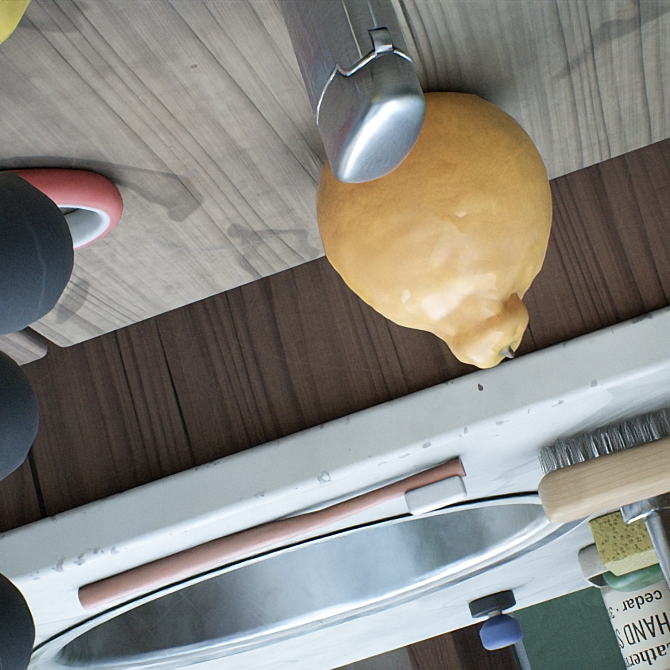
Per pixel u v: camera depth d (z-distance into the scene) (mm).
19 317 121
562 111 484
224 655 1046
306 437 625
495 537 982
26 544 639
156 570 667
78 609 729
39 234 120
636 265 629
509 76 448
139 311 543
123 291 521
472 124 418
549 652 1760
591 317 628
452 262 413
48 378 672
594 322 627
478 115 422
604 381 605
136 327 669
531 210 421
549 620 1769
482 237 412
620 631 1254
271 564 1041
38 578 637
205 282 535
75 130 402
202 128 422
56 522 638
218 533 655
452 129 415
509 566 1053
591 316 628
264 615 1037
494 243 414
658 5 432
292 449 625
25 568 636
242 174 458
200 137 427
